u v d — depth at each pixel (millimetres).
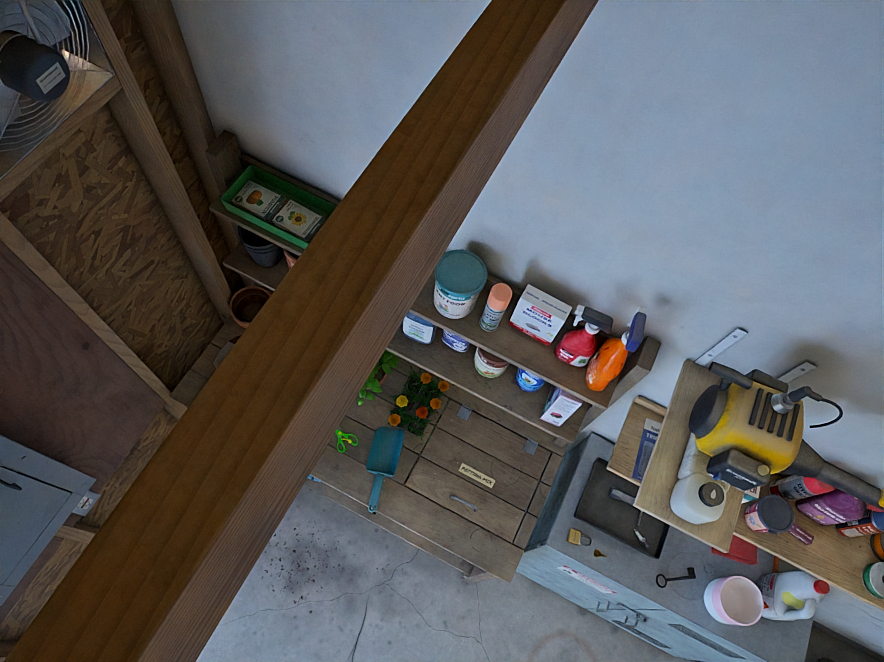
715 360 1433
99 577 202
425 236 298
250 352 241
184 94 1488
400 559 2726
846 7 716
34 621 194
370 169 285
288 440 239
